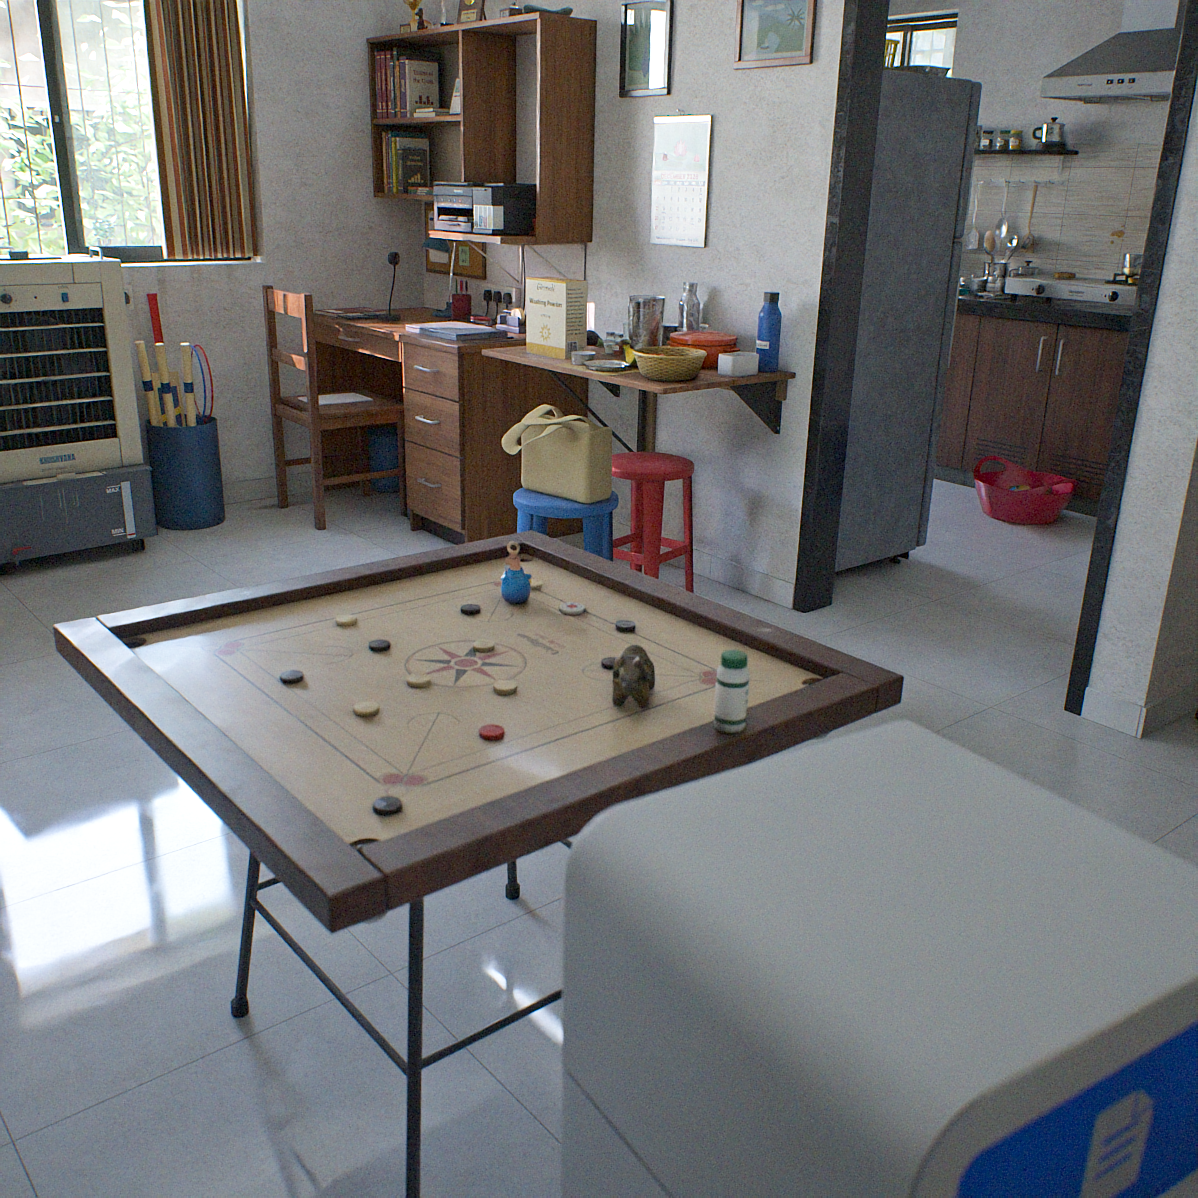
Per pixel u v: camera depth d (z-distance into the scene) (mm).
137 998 1913
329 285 4814
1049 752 2838
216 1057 1790
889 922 771
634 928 823
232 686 1546
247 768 1290
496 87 4272
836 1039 679
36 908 2138
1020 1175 681
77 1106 1689
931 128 3647
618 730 1450
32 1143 1623
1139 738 2920
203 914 2134
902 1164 622
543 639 1732
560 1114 1697
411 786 1303
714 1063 759
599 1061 901
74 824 2416
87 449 3957
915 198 3691
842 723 1518
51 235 10813
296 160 4583
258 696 1518
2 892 2183
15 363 3779
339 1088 1735
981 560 4307
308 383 4269
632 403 4174
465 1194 1559
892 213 3640
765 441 3713
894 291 3752
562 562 2046
